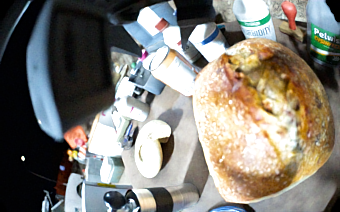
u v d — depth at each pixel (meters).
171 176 0.212
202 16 0.056
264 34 0.103
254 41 0.080
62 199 1.686
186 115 0.246
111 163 1.814
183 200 0.126
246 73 0.074
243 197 0.063
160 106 0.335
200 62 0.271
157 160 0.216
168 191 0.127
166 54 0.164
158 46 0.435
